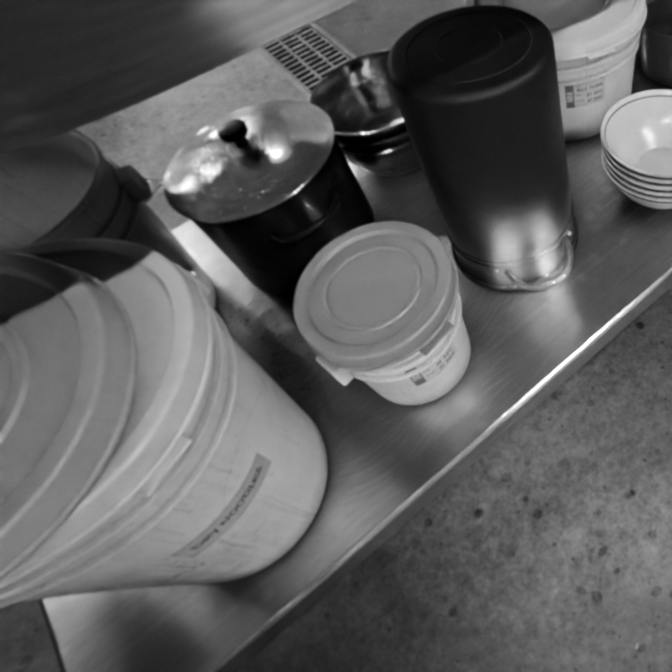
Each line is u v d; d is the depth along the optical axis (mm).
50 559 297
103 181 512
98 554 334
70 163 581
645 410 797
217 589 511
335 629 628
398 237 562
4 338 320
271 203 570
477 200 573
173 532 374
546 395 668
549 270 716
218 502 401
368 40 1298
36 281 339
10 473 285
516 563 681
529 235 640
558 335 679
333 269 539
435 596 655
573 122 826
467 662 615
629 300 707
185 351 348
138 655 481
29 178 584
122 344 329
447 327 524
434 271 539
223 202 563
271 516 474
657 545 696
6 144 147
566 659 621
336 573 535
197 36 163
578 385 816
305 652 613
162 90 165
